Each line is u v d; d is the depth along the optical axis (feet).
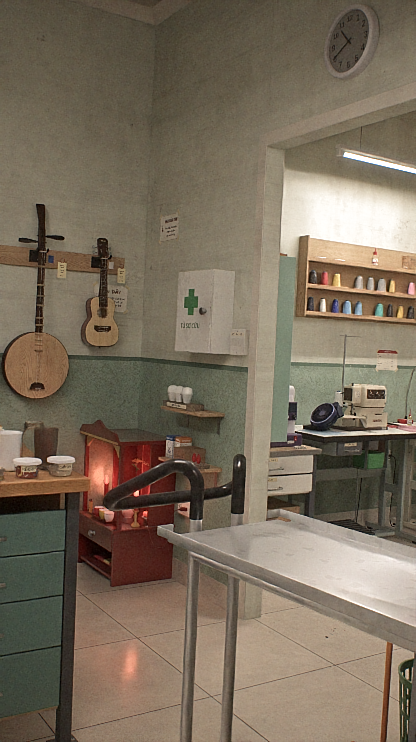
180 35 13.491
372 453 16.218
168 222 13.715
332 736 8.133
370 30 9.197
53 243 13.495
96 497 14.236
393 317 18.108
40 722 8.134
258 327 11.306
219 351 11.772
